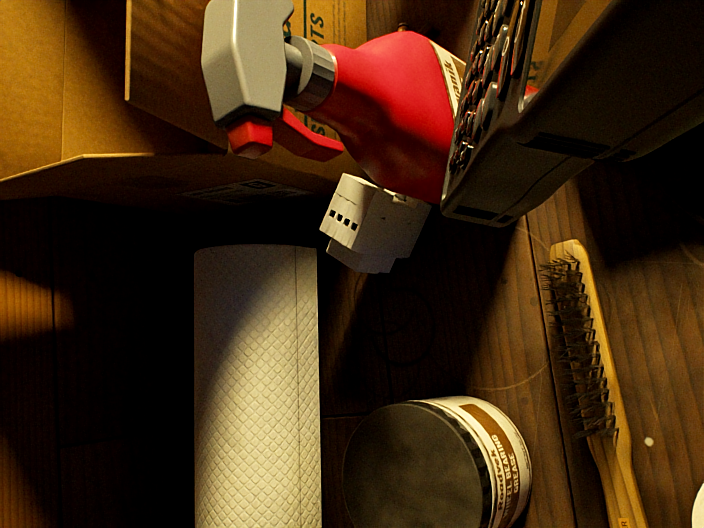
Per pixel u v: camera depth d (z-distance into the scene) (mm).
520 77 87
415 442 450
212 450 539
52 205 665
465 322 532
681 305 439
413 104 392
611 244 468
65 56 602
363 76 369
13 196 530
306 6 541
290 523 533
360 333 593
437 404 466
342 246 530
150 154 414
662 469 439
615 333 463
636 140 71
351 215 504
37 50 590
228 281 547
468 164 115
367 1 615
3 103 571
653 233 452
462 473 428
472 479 423
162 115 389
